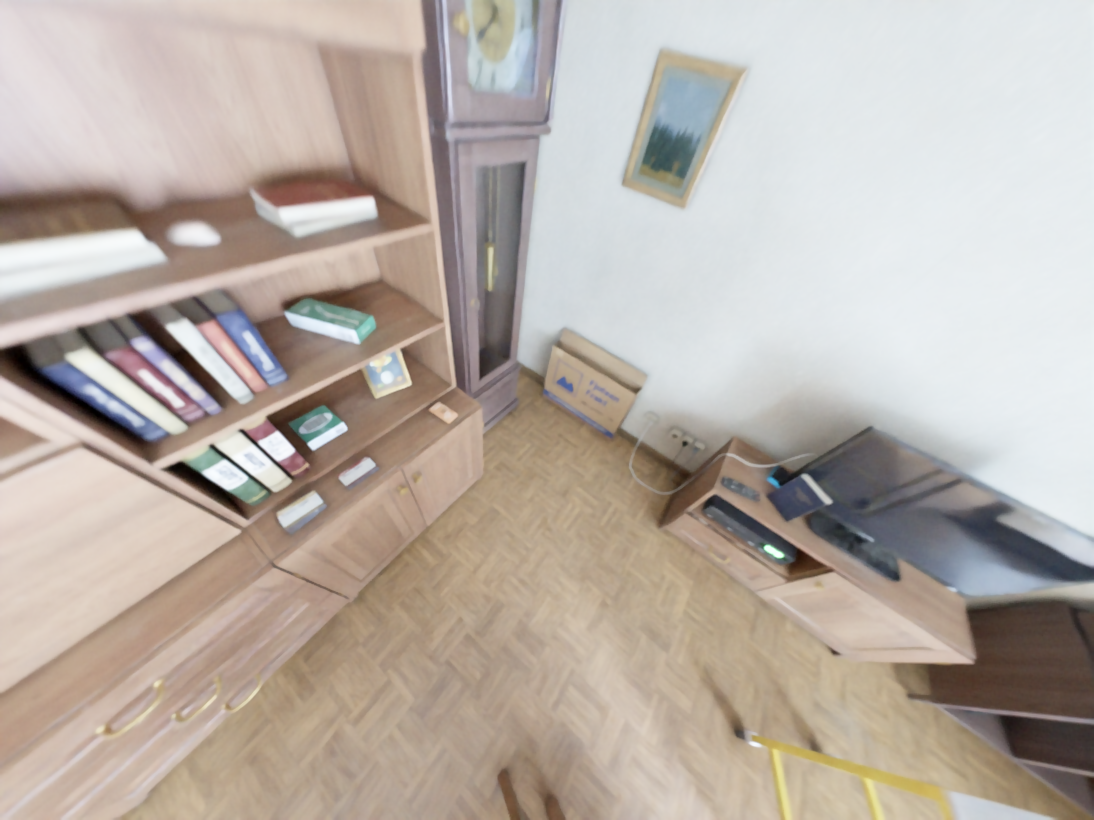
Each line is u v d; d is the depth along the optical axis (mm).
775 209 1076
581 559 1626
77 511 548
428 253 899
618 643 1418
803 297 1167
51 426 484
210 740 1058
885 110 838
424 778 1079
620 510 1838
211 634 784
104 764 736
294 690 1164
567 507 1797
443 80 733
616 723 1246
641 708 1287
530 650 1351
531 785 1108
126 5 356
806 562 1363
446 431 1182
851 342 1158
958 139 798
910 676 1521
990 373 995
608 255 1524
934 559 1149
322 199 690
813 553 1248
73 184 567
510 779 1109
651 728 1253
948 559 1120
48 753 610
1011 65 708
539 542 1647
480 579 1494
